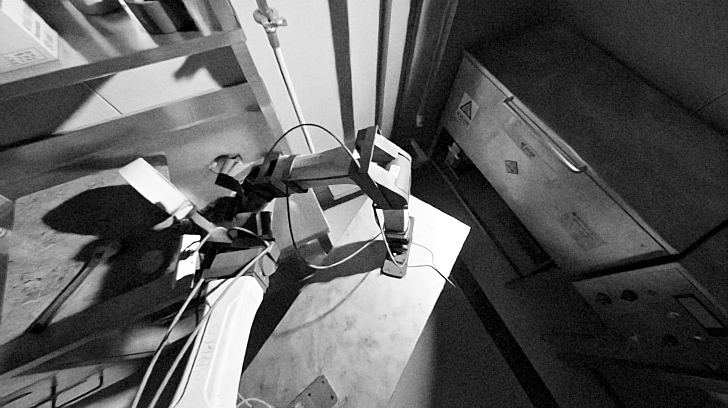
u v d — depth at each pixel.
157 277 0.638
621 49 1.093
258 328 1.386
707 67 0.906
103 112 0.725
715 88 0.909
